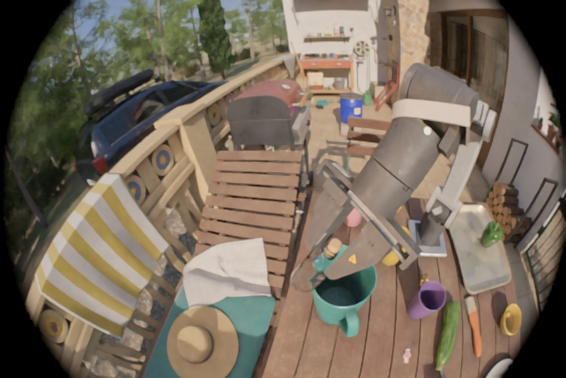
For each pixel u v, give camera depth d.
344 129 2.506
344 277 0.433
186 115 0.981
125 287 0.653
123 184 0.676
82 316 0.378
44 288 0.241
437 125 0.140
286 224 1.017
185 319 0.758
